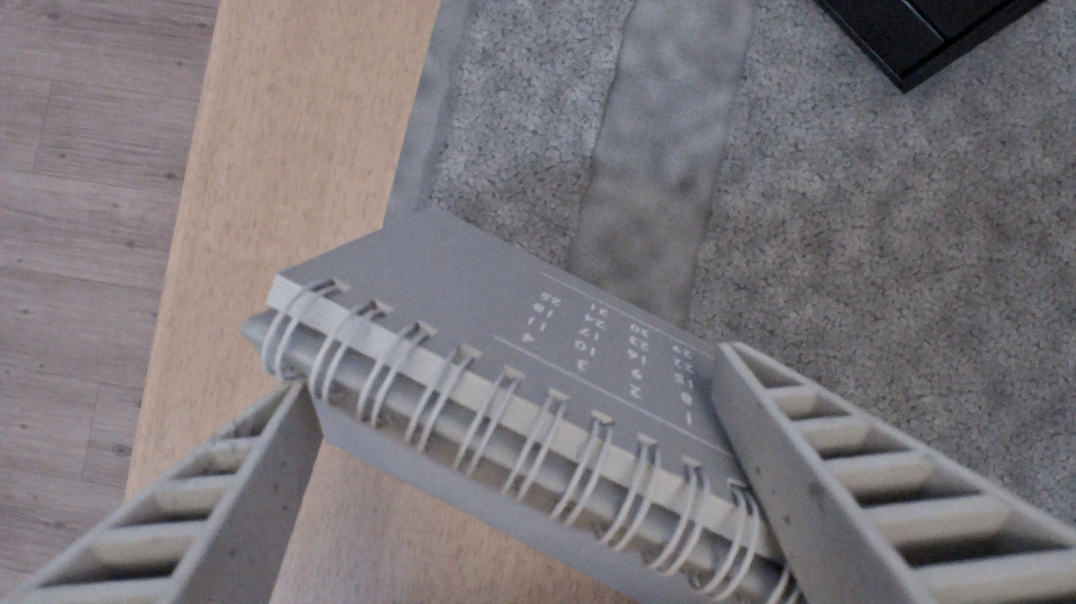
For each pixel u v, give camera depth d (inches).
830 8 6.38
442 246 5.11
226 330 6.60
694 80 6.48
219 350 6.59
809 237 6.37
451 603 6.39
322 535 6.46
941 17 5.38
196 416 6.55
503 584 6.40
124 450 41.20
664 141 6.45
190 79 42.58
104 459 41.19
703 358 5.41
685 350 5.39
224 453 3.20
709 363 5.36
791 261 6.35
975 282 6.31
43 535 40.97
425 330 3.85
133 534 2.61
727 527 3.44
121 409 41.36
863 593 2.35
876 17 5.97
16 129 42.62
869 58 6.46
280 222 6.66
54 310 41.83
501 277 5.05
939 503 2.44
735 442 3.71
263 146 6.71
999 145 6.38
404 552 6.43
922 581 2.11
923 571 2.14
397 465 5.44
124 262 41.93
